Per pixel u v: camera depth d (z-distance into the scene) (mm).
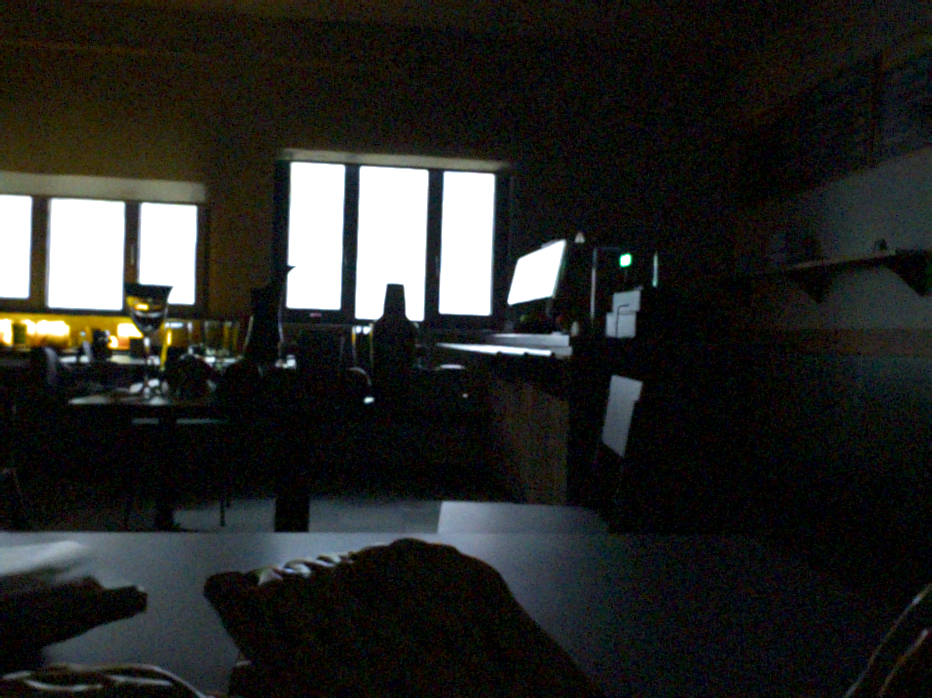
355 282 5545
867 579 3494
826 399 4627
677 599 480
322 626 300
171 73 5285
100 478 5204
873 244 4273
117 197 5249
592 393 3366
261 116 5375
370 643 293
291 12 5272
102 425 5270
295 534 604
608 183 5682
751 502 5141
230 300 5369
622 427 2025
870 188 4312
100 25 5238
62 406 5237
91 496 4649
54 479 5121
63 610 342
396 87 5469
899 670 191
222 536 591
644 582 512
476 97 5538
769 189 5310
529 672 308
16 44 5141
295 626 300
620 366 3379
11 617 332
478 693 288
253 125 5370
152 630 403
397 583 327
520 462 4246
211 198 5323
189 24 5308
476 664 298
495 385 5005
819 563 3728
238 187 5364
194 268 5388
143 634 397
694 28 5315
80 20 5222
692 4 4944
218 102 5339
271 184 5391
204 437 5353
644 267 5725
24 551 419
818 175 4760
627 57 5685
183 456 5338
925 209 3896
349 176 5507
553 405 3612
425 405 1750
